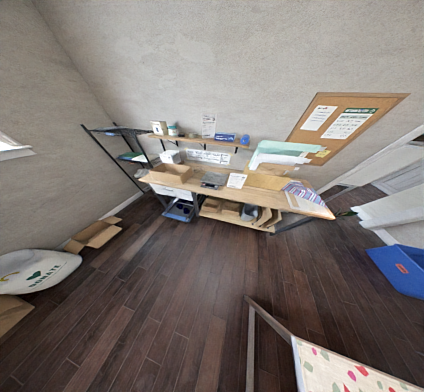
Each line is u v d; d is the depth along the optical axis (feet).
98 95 3.324
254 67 2.072
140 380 2.070
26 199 2.808
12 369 2.107
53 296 2.925
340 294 3.185
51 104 2.707
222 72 2.236
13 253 2.741
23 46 2.201
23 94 2.351
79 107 3.147
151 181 3.309
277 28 1.695
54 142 2.933
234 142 2.813
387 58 1.657
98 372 2.116
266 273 3.533
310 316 2.814
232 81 2.305
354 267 3.774
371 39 1.574
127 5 1.885
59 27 2.333
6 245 2.749
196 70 2.314
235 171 4.090
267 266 3.695
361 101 2.046
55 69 2.607
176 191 3.563
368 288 3.323
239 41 1.881
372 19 1.466
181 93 2.719
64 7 2.090
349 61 1.761
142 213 5.335
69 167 3.343
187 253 3.931
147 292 3.060
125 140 4.462
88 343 2.369
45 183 3.011
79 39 2.404
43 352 2.263
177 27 1.933
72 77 2.870
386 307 3.003
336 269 3.703
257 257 3.913
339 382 1.073
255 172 2.896
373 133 2.383
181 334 2.511
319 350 1.215
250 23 1.720
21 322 2.560
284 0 1.515
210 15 1.755
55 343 2.354
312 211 2.517
